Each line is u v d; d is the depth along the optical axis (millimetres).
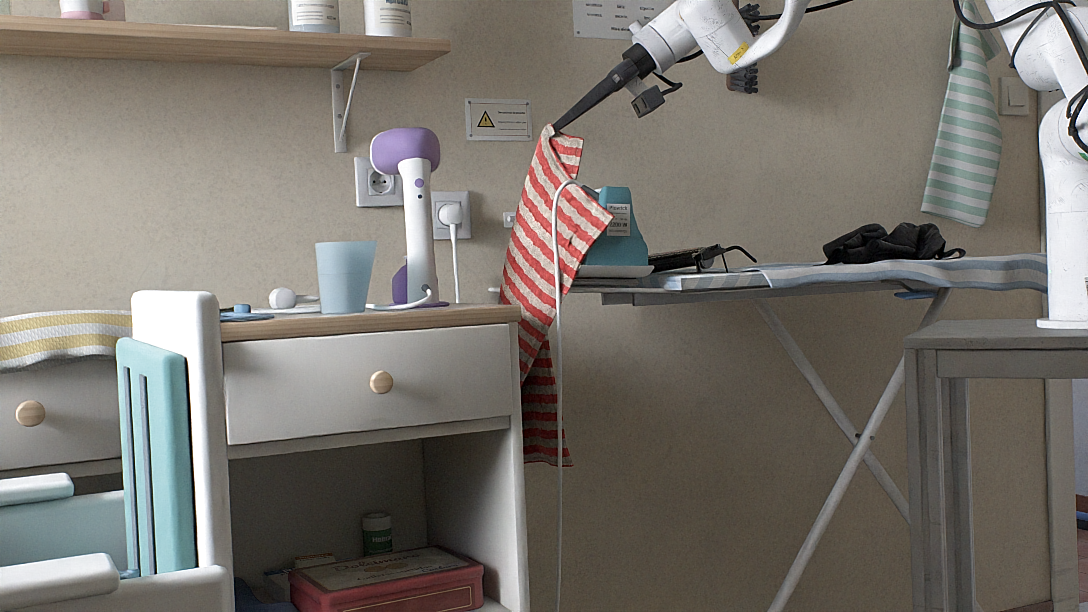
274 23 1908
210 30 1678
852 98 2450
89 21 1607
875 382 2492
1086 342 1432
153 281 1830
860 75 2458
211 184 1867
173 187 1841
